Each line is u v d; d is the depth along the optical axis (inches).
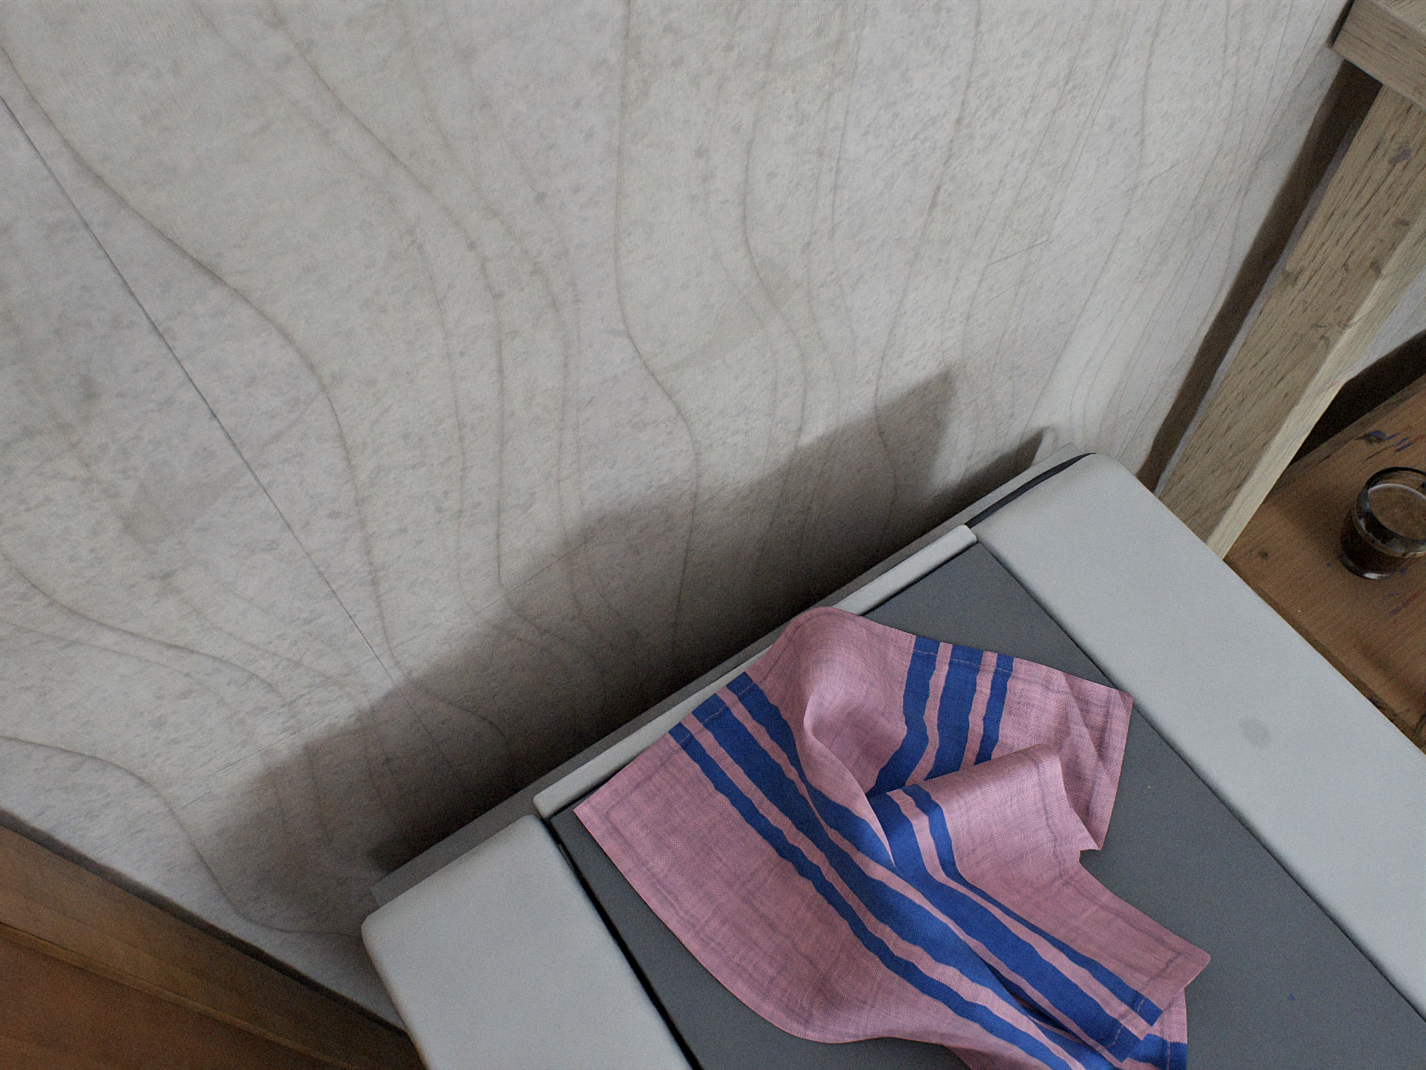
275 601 18.43
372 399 16.40
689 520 24.37
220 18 11.38
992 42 18.59
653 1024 18.73
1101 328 29.55
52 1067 15.22
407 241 14.72
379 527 18.58
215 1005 22.05
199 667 18.53
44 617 15.82
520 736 27.30
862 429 25.92
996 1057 17.21
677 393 20.68
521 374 17.86
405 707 23.22
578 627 24.99
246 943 26.90
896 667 21.41
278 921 27.03
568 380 18.63
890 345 23.87
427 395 16.99
